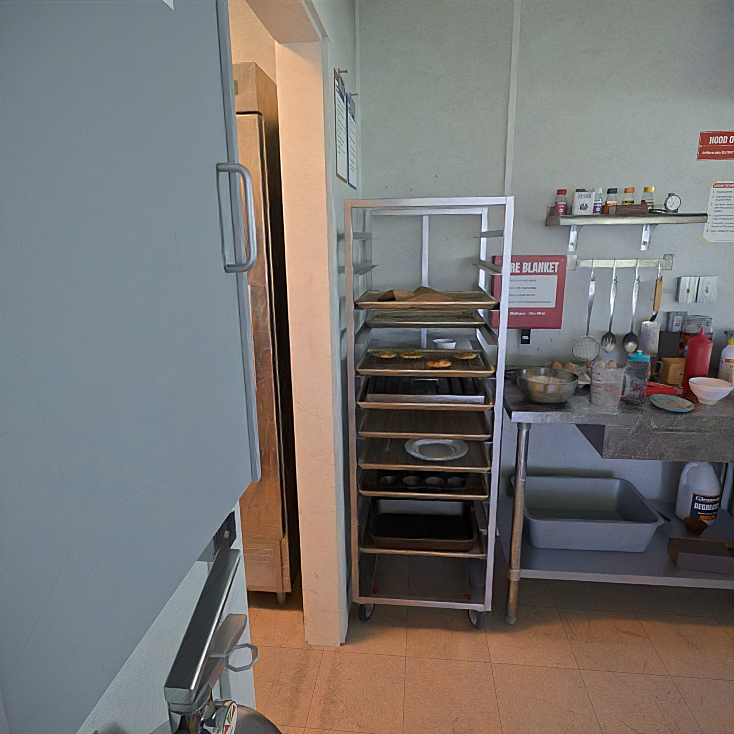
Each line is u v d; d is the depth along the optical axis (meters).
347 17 1.858
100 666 0.294
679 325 2.195
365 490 1.856
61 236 0.257
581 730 1.552
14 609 0.231
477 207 2.204
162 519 0.363
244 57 2.153
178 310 0.383
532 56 2.040
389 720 1.592
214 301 0.450
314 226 1.513
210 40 0.434
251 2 1.156
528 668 1.777
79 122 0.270
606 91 2.043
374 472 1.998
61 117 0.256
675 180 2.097
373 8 2.057
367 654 1.845
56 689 0.258
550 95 2.068
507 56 2.049
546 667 1.780
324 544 1.781
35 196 0.240
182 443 0.392
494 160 2.150
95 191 0.284
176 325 0.380
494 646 1.874
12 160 0.226
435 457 1.803
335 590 1.823
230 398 0.491
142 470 0.336
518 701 1.651
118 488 0.309
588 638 1.906
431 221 2.238
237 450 0.512
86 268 0.277
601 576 1.889
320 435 1.679
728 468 2.373
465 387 1.776
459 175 2.179
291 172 1.481
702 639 1.895
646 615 2.018
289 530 1.989
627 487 2.253
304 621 1.890
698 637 1.904
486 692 1.685
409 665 1.796
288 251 1.555
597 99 2.054
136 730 0.514
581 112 2.071
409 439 1.959
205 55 0.424
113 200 0.300
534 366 2.313
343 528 1.827
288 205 1.506
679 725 1.564
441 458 1.791
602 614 2.026
